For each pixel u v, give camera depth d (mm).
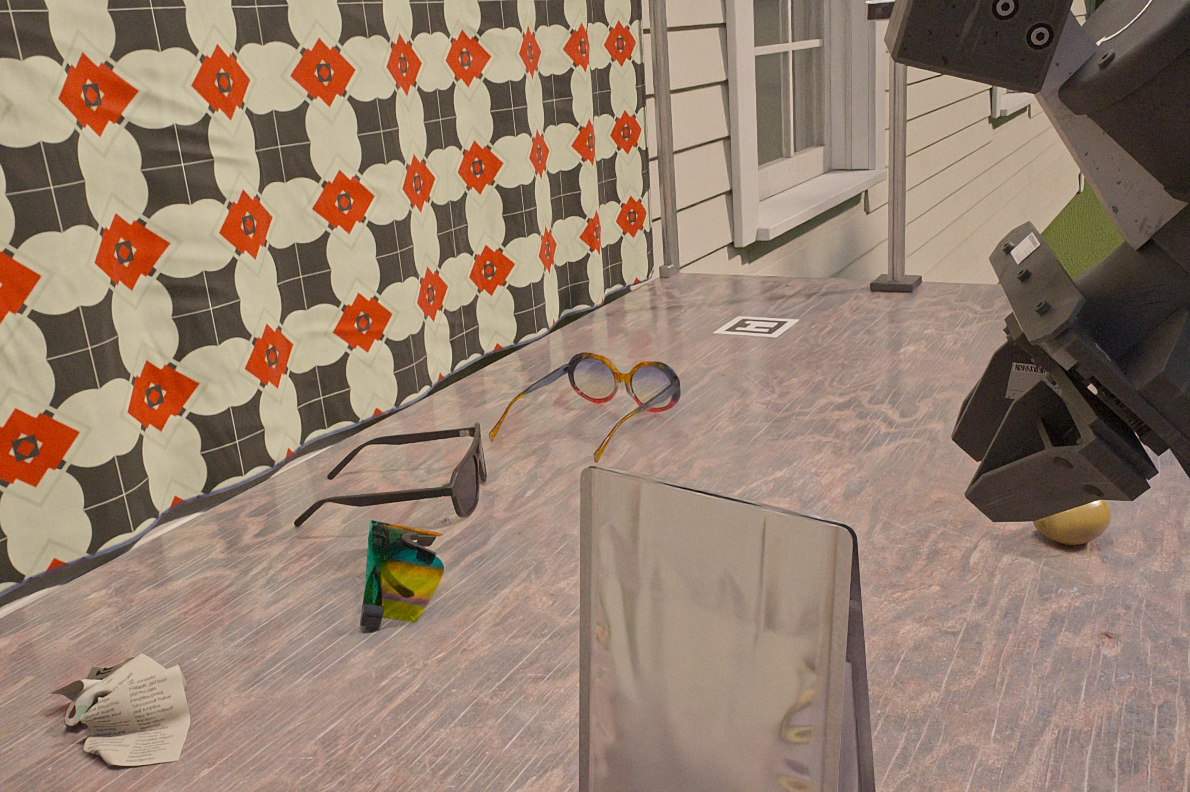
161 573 858
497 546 859
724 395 1166
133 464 919
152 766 621
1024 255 397
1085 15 6239
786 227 2264
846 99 2826
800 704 421
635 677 469
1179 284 350
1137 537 793
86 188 863
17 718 679
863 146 2855
